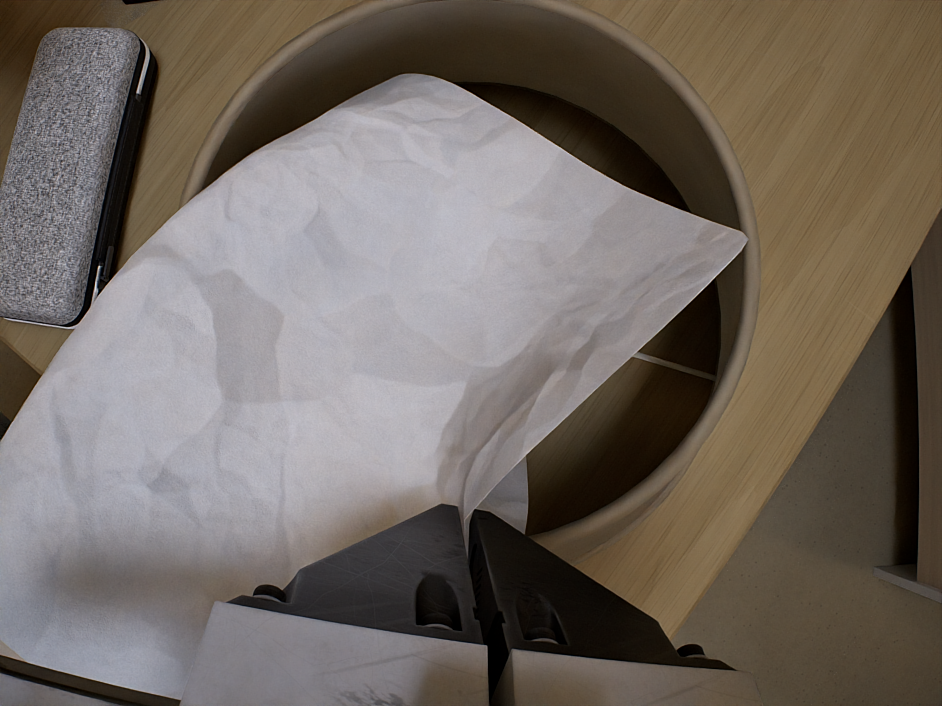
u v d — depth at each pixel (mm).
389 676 99
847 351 365
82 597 164
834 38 377
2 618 151
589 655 114
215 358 188
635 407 363
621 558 358
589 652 115
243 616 102
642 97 266
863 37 377
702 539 358
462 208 218
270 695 92
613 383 364
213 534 186
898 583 1113
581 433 362
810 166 371
